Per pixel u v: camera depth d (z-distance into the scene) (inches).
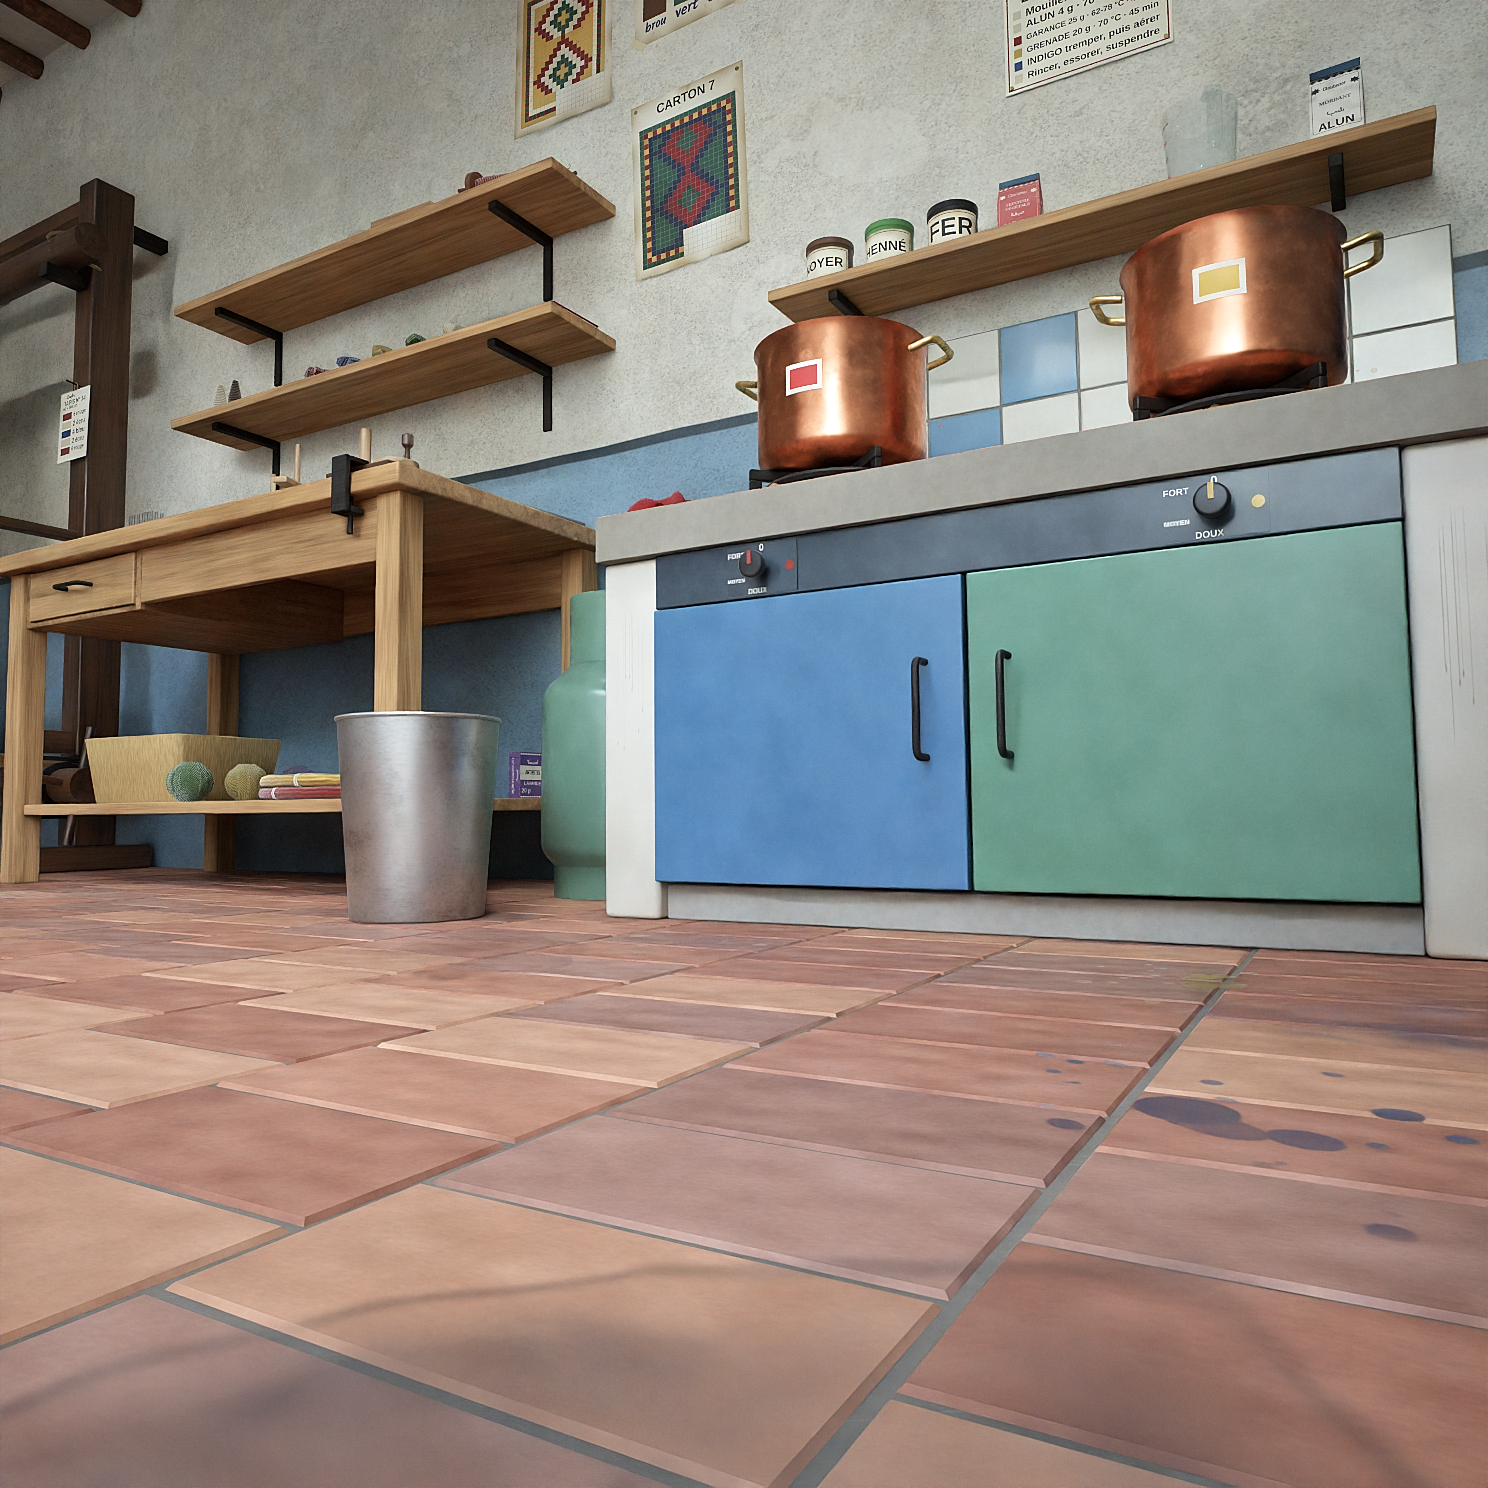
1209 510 46.56
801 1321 13.20
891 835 54.26
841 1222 16.36
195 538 89.73
